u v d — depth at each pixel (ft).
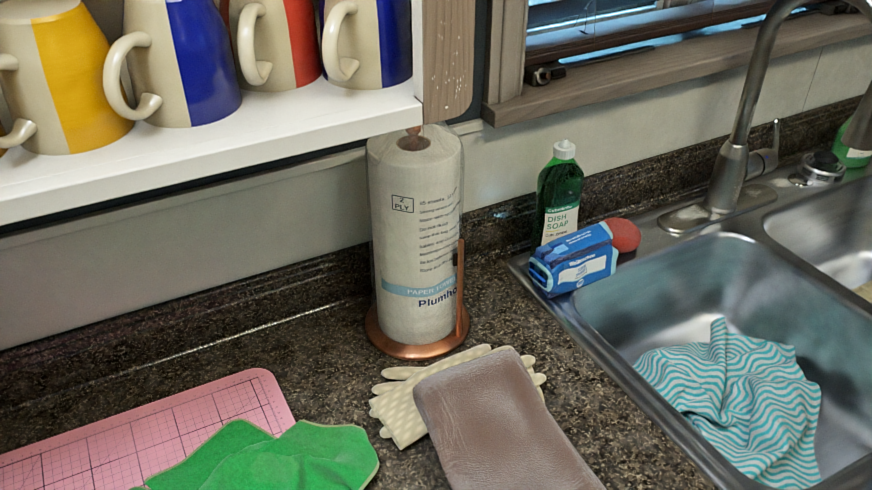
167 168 1.786
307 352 3.225
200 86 1.878
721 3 3.969
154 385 3.066
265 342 3.276
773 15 3.428
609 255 3.543
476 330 3.340
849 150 4.425
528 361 3.052
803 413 3.476
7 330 2.813
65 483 2.664
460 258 2.991
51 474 2.695
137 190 1.780
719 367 3.719
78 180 1.705
